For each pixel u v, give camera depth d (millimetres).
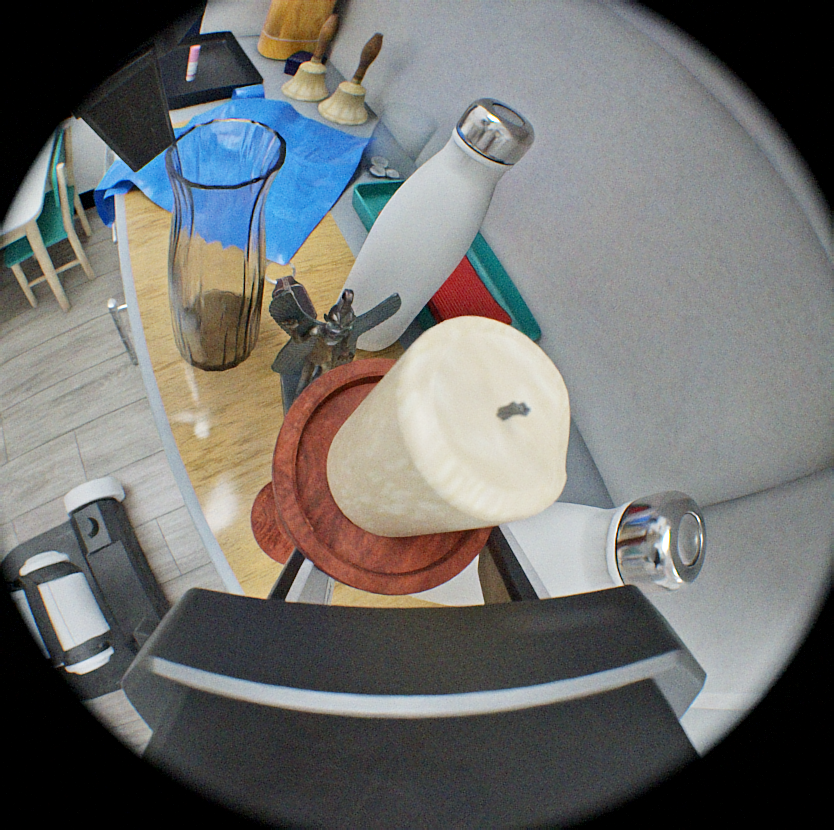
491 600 109
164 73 403
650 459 403
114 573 706
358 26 478
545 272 438
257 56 507
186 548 970
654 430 389
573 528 167
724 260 265
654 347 360
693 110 219
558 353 467
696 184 256
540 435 77
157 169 333
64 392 916
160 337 308
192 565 960
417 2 370
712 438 331
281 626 59
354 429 89
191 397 306
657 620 57
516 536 189
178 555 951
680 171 262
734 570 224
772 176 190
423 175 225
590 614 62
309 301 377
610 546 141
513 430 74
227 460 303
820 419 220
